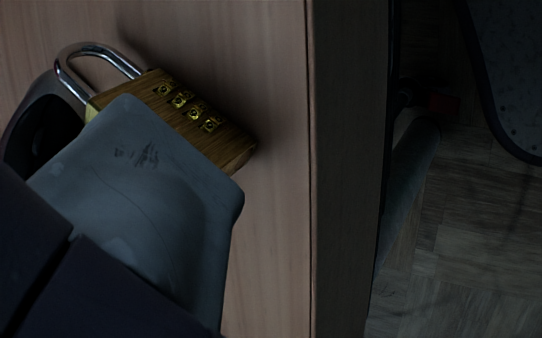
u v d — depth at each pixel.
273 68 0.148
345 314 0.245
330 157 0.167
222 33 0.152
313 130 0.151
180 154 0.059
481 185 0.905
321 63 0.143
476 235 0.962
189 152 0.061
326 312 0.208
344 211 0.198
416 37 0.844
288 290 0.195
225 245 0.051
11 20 0.226
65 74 0.150
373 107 0.209
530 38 0.504
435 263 1.058
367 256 0.261
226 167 0.148
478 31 0.545
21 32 0.224
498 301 0.999
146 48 0.174
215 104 0.168
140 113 0.058
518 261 0.923
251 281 0.206
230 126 0.161
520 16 0.499
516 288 0.953
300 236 0.176
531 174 0.825
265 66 0.149
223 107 0.167
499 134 0.594
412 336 1.210
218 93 0.165
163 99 0.157
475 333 1.081
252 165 0.172
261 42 0.145
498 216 0.910
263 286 0.203
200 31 0.156
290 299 0.197
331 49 0.149
